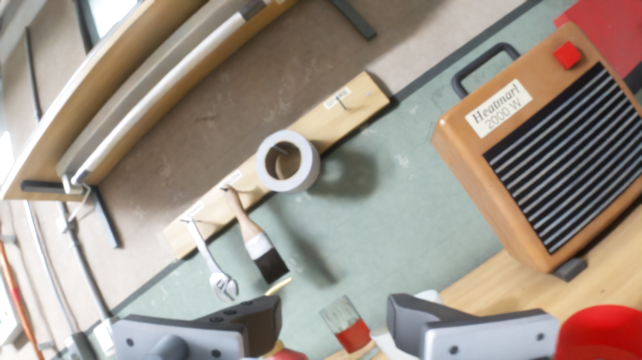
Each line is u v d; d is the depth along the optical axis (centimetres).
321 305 64.3
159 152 77.9
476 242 57.7
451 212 59.4
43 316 89.3
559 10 55.8
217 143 73.4
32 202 93.8
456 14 61.7
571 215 30.6
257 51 72.8
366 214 63.5
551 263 30.9
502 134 33.5
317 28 69.4
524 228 32.1
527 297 33.2
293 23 71.1
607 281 23.6
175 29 57.4
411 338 12.8
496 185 33.3
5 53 113.6
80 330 83.0
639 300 17.9
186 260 73.4
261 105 71.3
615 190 29.3
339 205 65.1
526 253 33.1
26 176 60.4
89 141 60.5
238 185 69.4
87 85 54.2
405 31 64.3
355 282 63.0
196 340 8.3
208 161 73.7
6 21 119.1
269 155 62.8
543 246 31.3
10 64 109.9
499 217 35.7
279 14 71.5
